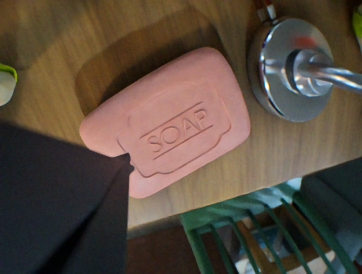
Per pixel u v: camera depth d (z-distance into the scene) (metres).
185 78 0.082
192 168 0.114
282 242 1.087
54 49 0.090
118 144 0.101
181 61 0.081
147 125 0.096
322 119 0.110
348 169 0.699
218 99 0.088
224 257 0.483
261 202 0.518
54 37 0.086
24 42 0.085
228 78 0.081
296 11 0.063
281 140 0.125
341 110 0.102
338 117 0.106
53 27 0.082
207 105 0.090
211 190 0.153
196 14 0.078
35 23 0.079
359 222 0.490
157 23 0.083
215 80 0.082
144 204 0.160
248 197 0.506
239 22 0.077
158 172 0.112
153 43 0.091
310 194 0.735
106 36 0.088
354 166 0.689
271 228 0.973
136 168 0.110
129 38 0.089
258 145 0.129
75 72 0.100
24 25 0.079
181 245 0.960
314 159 0.134
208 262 0.486
